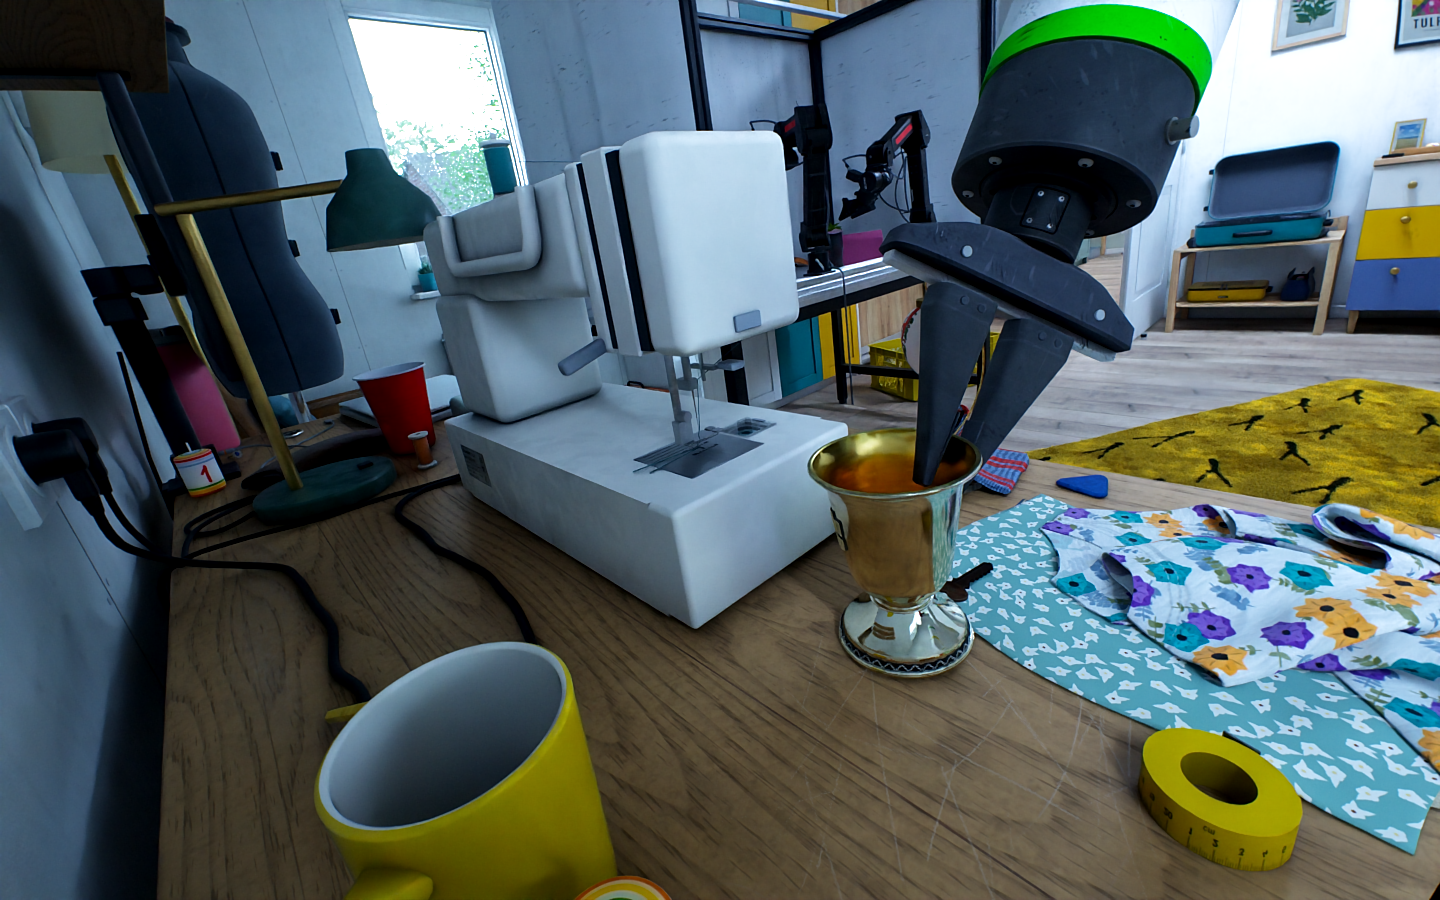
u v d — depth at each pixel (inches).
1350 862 7.76
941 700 11.33
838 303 69.24
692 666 13.28
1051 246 11.34
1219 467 75.20
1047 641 12.26
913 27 92.46
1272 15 124.76
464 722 9.16
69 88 34.51
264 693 14.58
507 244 17.38
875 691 11.79
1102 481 18.08
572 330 23.17
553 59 63.57
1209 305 134.61
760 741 11.06
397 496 26.56
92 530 21.80
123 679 18.38
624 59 55.27
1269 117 129.90
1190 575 12.19
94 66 32.12
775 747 10.88
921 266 11.66
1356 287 116.29
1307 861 7.87
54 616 15.45
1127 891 7.87
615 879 6.83
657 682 12.96
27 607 14.18
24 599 14.20
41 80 32.75
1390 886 7.38
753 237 13.77
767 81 100.30
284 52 82.30
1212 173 137.74
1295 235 119.59
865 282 71.51
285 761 12.34
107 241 73.74
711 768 10.65
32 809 10.83
